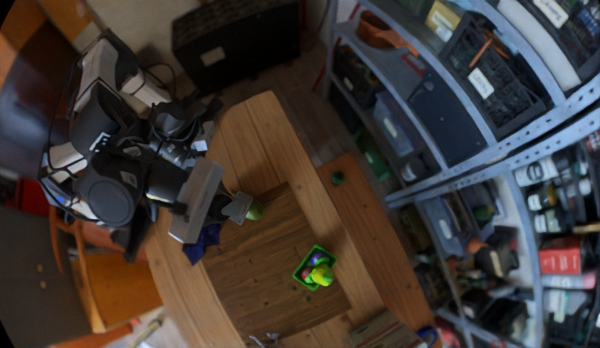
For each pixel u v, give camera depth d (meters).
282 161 0.615
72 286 0.433
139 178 0.157
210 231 0.534
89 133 0.121
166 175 0.204
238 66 1.419
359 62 1.021
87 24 0.528
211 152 0.627
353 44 0.819
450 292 1.113
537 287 0.258
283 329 0.468
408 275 0.812
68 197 0.202
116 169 0.125
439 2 0.399
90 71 0.131
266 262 0.528
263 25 1.162
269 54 1.459
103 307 0.504
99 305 0.484
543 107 0.205
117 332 0.796
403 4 0.534
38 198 0.443
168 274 0.508
